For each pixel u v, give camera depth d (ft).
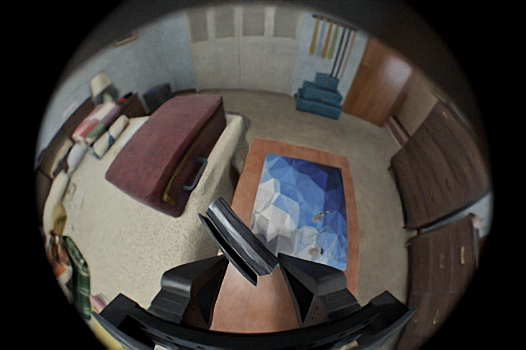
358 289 2.086
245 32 3.871
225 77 6.152
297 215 1.342
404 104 6.176
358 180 3.819
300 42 3.932
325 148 4.461
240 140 2.110
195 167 1.255
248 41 4.274
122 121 1.745
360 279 2.228
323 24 2.766
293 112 5.613
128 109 3.174
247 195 1.438
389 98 4.383
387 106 4.804
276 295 0.917
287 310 0.832
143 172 0.795
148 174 0.789
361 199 3.447
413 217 2.377
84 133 0.896
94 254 0.613
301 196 1.460
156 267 0.816
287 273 0.316
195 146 1.176
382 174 4.057
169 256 0.904
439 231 1.290
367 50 2.980
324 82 4.613
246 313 0.804
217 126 1.541
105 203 1.028
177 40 3.770
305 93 5.016
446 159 1.326
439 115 1.350
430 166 1.946
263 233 1.231
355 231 1.249
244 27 3.648
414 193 2.517
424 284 1.063
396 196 3.548
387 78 3.596
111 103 1.372
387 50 2.465
